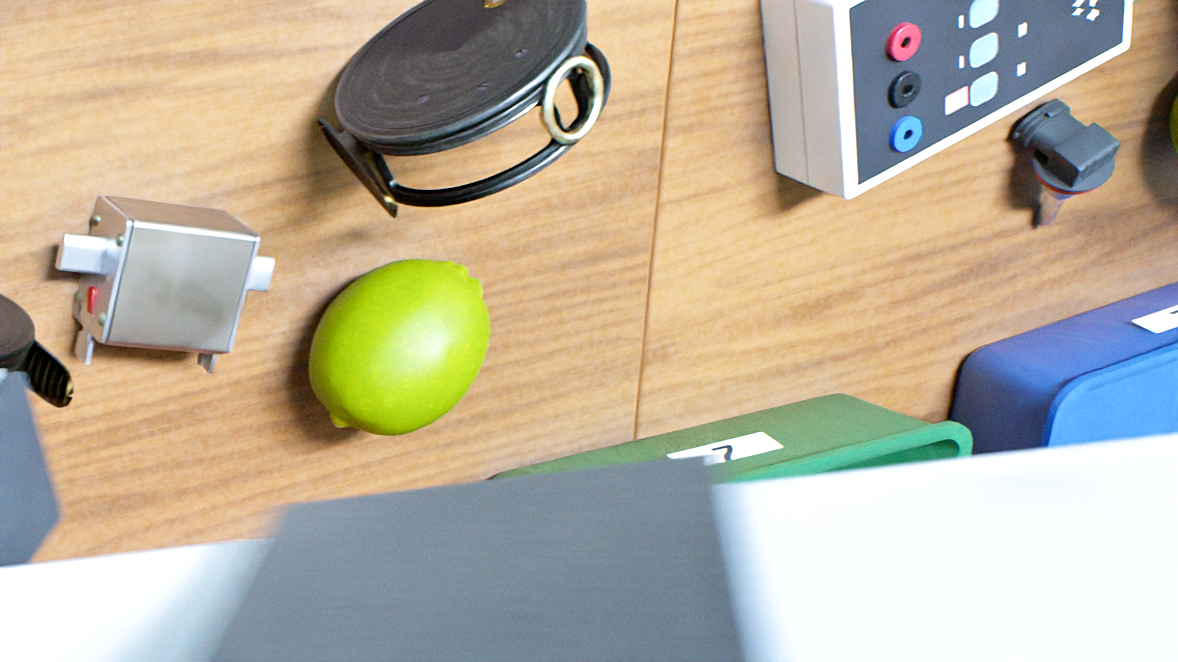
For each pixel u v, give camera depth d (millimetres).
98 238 527
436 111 493
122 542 608
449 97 495
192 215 536
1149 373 794
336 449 626
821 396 709
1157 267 762
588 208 616
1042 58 613
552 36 488
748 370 691
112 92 521
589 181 610
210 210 550
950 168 679
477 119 481
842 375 715
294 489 627
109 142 528
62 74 511
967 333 733
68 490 587
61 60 509
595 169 609
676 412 686
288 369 599
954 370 742
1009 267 723
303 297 586
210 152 544
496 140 586
